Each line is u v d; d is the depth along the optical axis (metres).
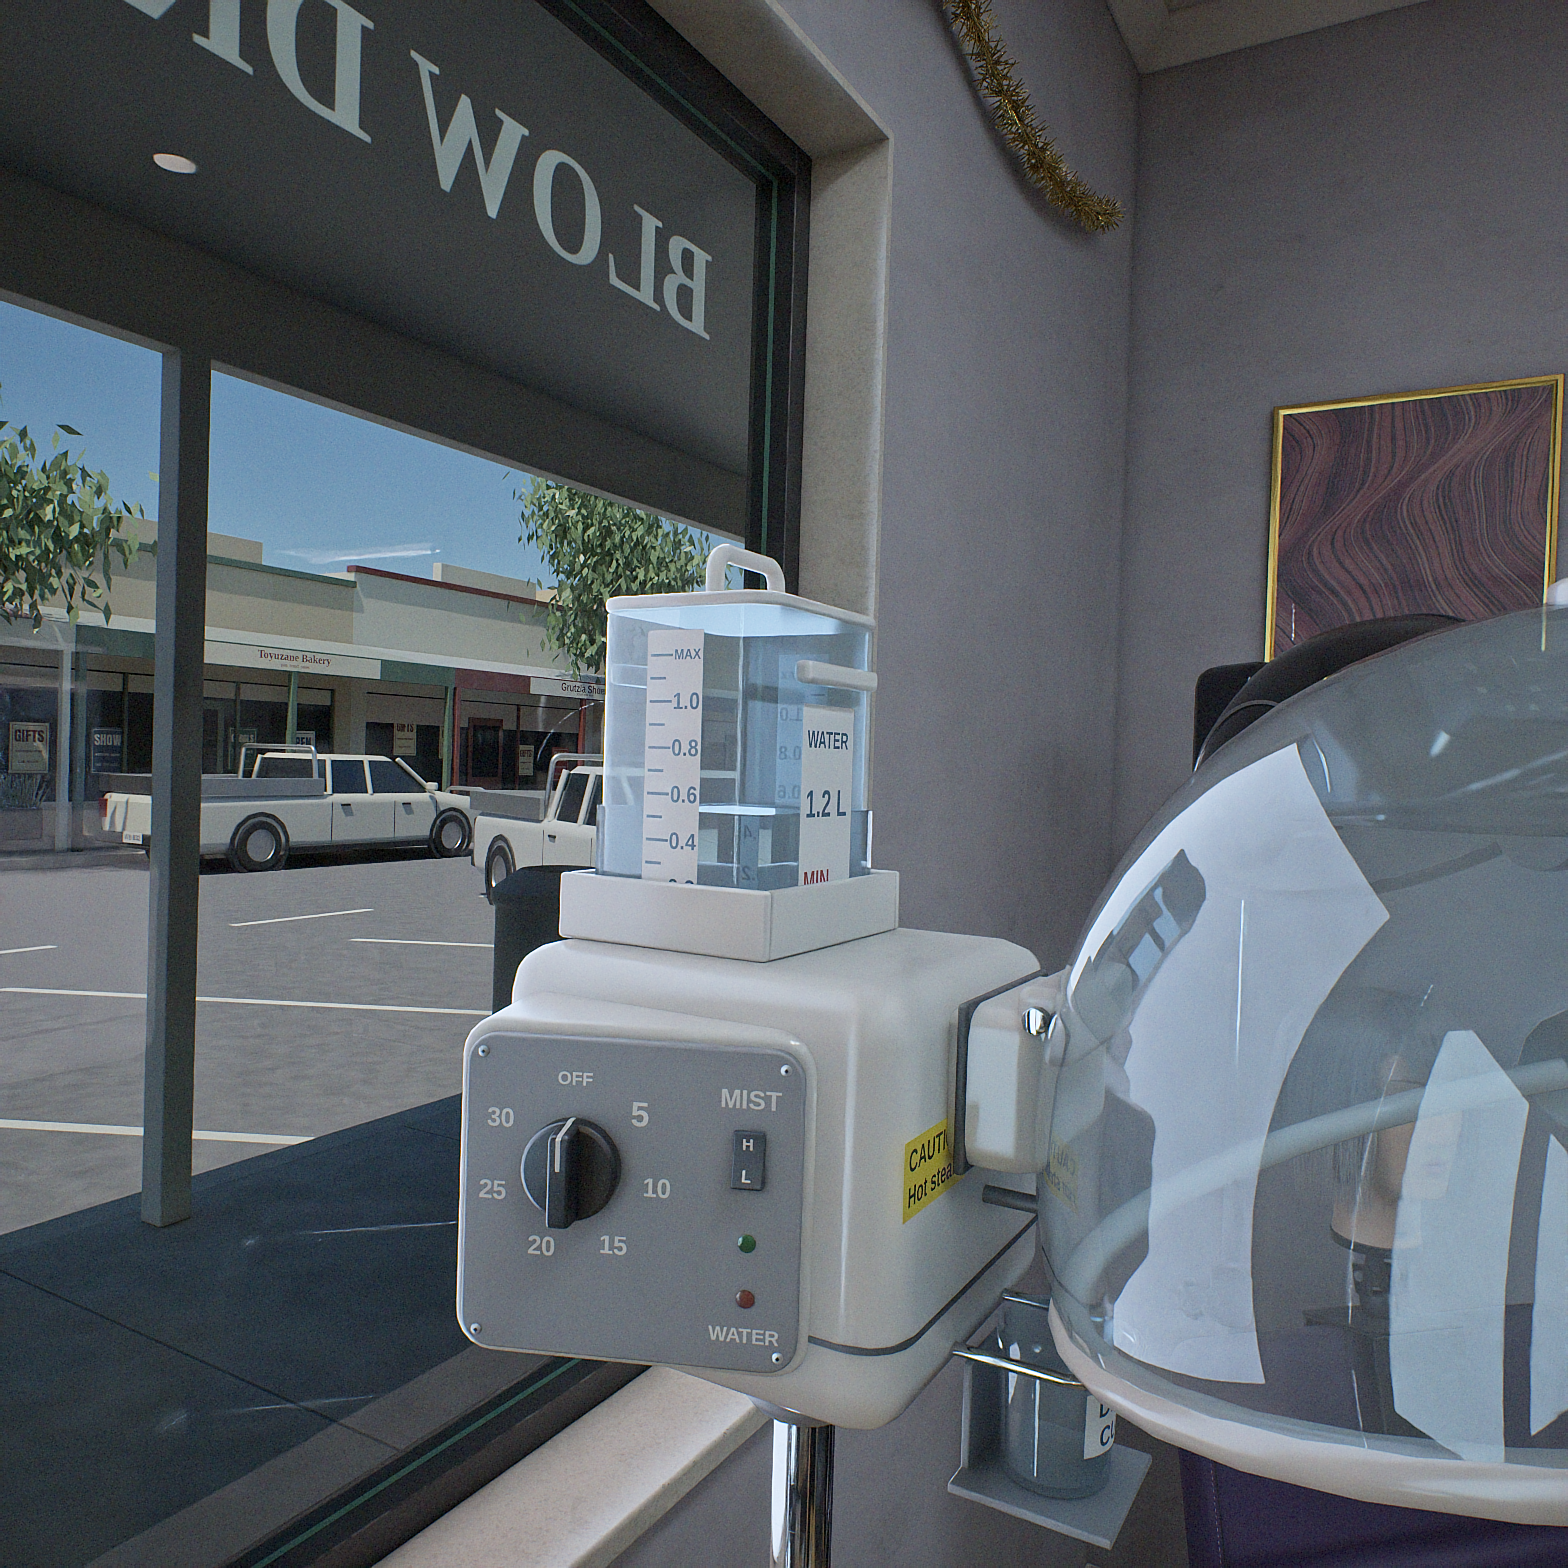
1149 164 2.014
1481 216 1.771
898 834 1.278
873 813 1.223
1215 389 1.959
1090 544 1.867
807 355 1.247
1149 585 2.012
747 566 0.573
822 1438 0.548
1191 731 1.976
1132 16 1.893
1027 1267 0.575
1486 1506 0.253
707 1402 1.011
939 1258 0.472
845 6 1.110
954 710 1.403
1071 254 1.730
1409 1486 0.264
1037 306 1.609
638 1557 0.910
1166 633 1.997
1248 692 1.338
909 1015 0.450
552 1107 0.456
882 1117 0.441
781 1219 0.445
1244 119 1.938
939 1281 0.473
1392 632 1.255
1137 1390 0.339
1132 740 2.025
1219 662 1.955
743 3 0.993
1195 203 1.976
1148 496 2.013
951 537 1.377
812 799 0.543
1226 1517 1.235
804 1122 0.446
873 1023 0.443
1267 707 1.281
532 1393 0.965
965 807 1.445
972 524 1.432
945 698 1.378
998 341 1.486
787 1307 0.445
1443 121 1.796
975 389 1.425
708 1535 0.996
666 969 0.496
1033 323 1.597
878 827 1.234
